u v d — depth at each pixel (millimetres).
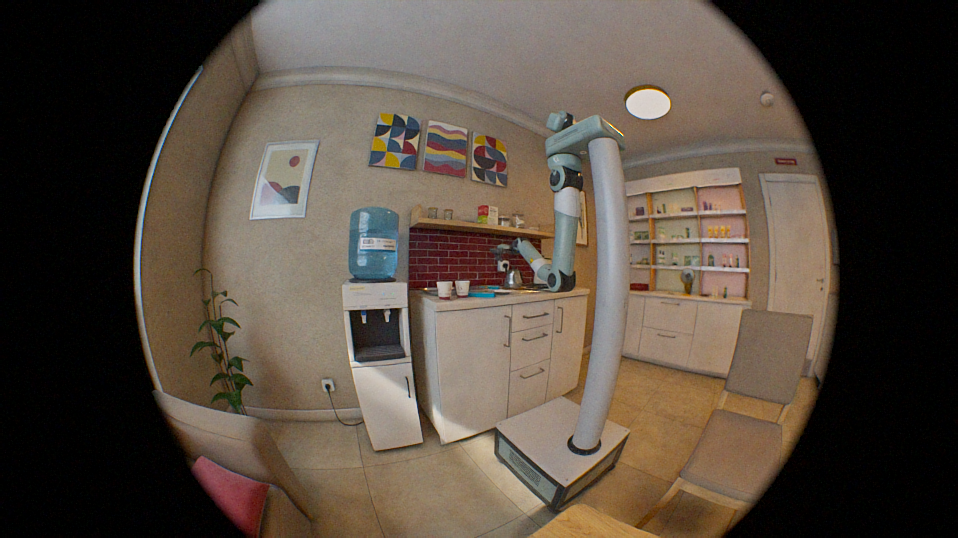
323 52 648
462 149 1529
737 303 1075
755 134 626
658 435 872
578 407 1019
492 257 1726
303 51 540
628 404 1324
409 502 599
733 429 280
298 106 835
